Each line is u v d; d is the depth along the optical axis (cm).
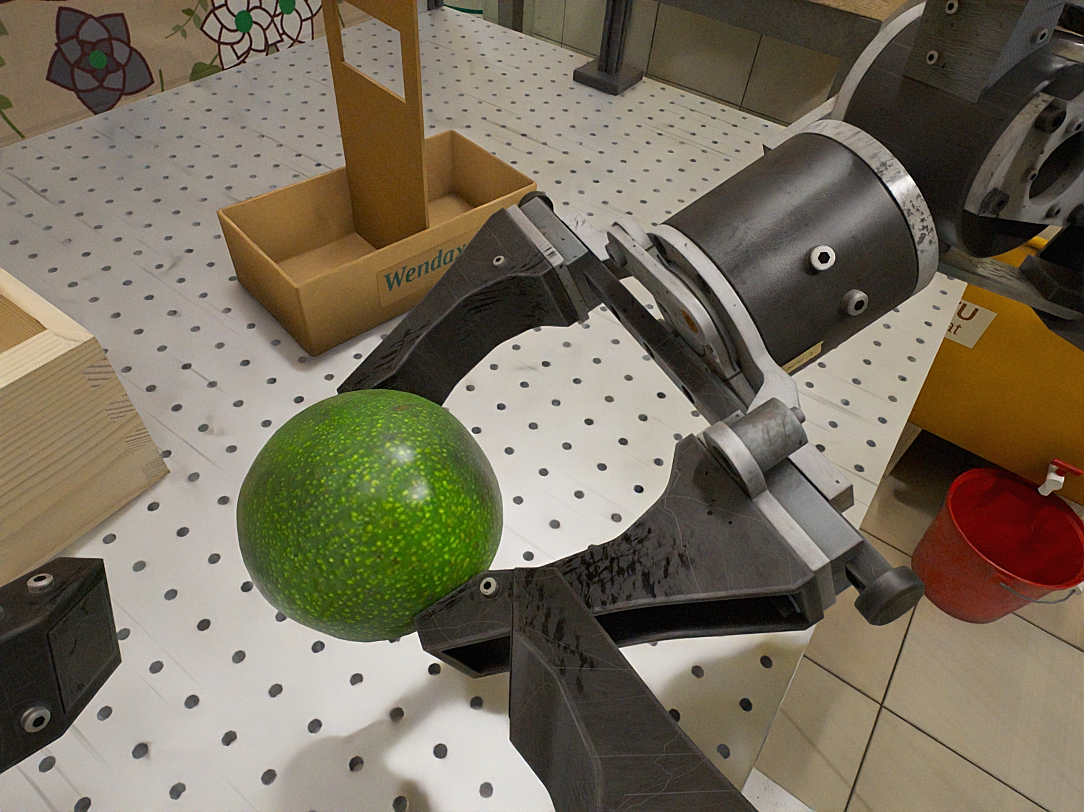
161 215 54.6
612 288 20.6
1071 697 109.5
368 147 46.4
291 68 74.4
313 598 15.4
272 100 69.1
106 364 31.9
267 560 15.8
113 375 32.4
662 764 9.5
